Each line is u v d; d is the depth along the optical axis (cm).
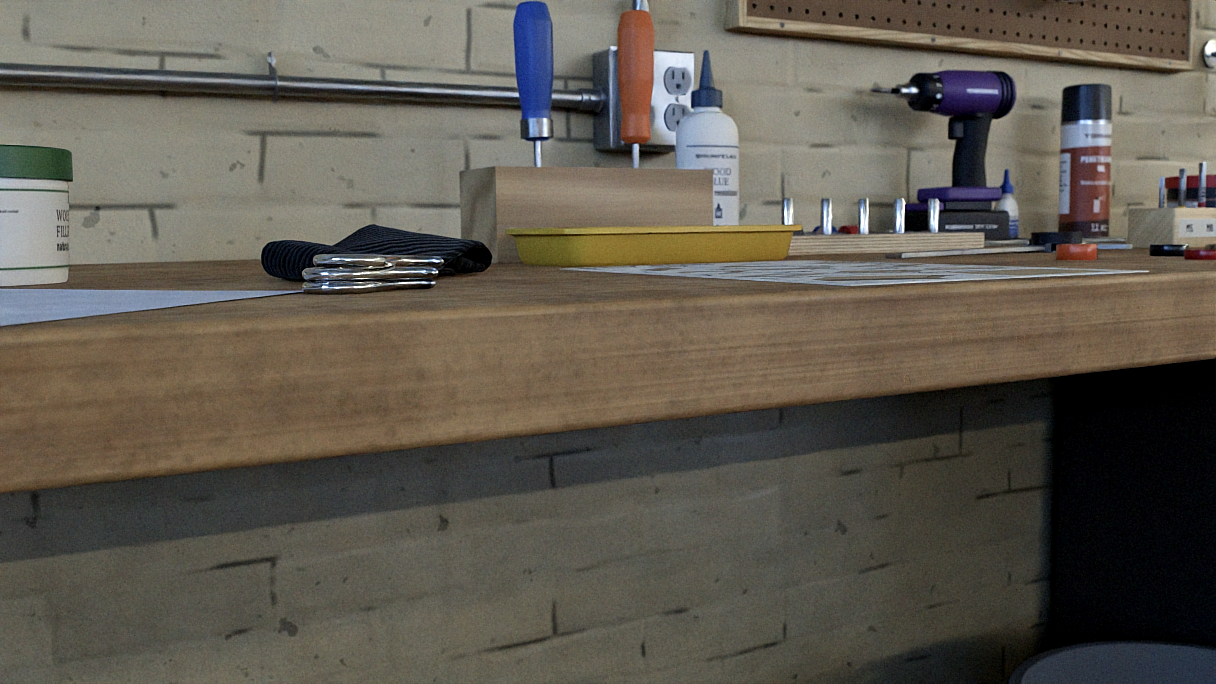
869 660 148.5
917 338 46.0
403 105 111.7
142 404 31.8
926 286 46.2
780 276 53.4
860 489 145.2
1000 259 75.7
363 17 109.1
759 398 42.3
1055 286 49.8
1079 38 154.8
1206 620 140.2
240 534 107.4
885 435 146.6
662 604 131.7
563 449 123.7
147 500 103.1
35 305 39.5
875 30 136.6
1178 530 142.9
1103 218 149.7
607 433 126.2
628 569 129.0
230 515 106.8
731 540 135.8
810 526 141.7
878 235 95.4
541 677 124.7
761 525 137.9
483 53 115.4
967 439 154.0
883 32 137.2
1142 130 166.7
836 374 44.1
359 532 113.2
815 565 142.6
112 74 96.3
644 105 90.0
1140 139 166.7
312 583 111.2
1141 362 53.2
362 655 114.4
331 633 112.6
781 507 139.1
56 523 99.4
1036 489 161.7
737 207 115.3
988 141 151.3
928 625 153.3
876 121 141.5
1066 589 158.7
